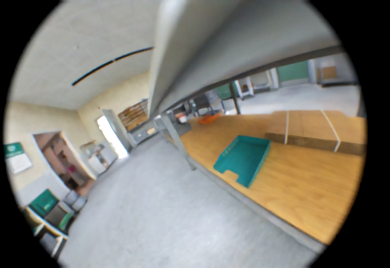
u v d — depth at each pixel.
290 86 1.521
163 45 0.074
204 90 0.816
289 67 1.289
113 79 2.489
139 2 0.518
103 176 1.974
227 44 0.069
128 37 1.223
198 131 1.263
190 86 0.184
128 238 0.361
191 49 0.100
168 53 0.090
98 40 0.813
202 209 0.479
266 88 2.274
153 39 1.704
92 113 2.626
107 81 2.341
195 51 0.109
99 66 1.455
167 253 0.254
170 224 0.442
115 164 2.554
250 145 0.536
